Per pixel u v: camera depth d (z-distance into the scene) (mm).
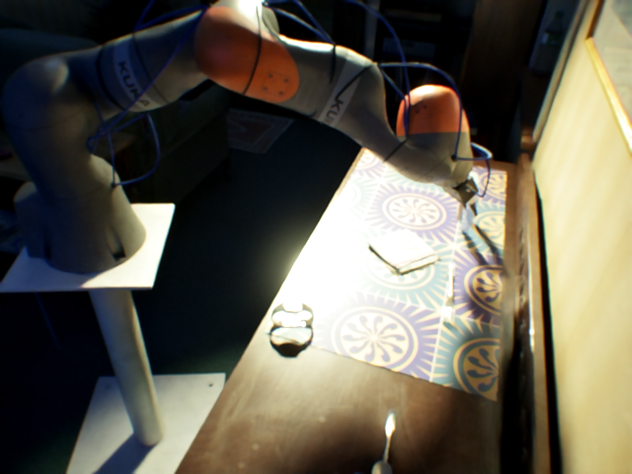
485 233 1208
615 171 739
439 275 1074
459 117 855
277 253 2560
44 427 1729
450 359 889
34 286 1073
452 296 1022
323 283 1039
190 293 2297
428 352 900
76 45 1921
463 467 729
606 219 729
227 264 2474
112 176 1097
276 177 3186
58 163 962
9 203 2428
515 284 1052
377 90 843
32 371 1915
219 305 2242
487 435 772
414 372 863
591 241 774
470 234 1202
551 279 963
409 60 4154
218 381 1898
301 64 804
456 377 858
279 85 808
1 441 1681
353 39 3823
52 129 917
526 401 742
